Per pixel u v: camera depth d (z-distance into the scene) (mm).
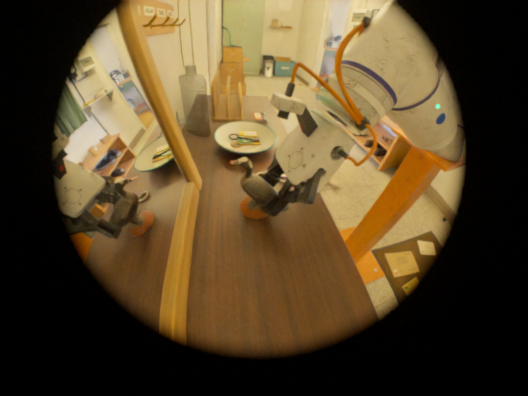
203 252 256
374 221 782
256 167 421
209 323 184
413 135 284
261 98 812
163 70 433
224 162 427
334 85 223
